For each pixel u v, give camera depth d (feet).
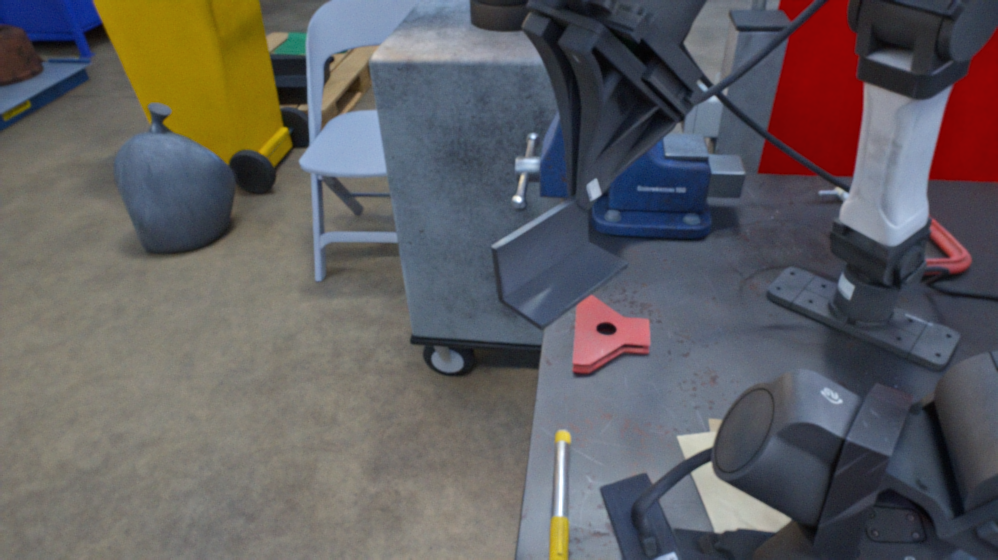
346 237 7.335
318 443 5.604
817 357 2.360
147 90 8.441
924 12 1.555
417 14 4.917
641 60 1.201
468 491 5.171
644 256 2.893
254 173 8.894
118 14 7.810
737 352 2.395
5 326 7.011
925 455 1.011
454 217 4.850
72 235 8.435
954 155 5.365
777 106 5.227
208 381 6.244
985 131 5.163
